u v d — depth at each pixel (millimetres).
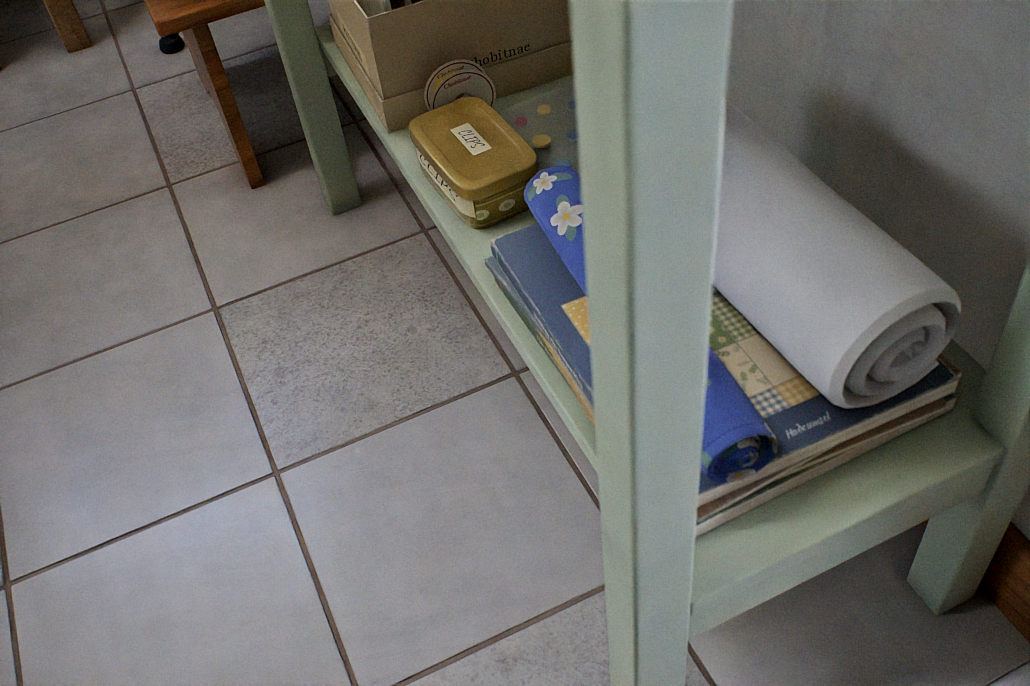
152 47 1514
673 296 384
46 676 840
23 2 1648
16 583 905
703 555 612
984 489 680
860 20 705
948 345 704
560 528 890
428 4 865
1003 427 637
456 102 877
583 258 691
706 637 810
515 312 764
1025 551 744
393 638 834
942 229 709
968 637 791
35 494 969
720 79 321
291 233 1194
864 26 704
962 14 617
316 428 992
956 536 733
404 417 992
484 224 828
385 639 835
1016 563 757
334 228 1193
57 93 1452
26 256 1211
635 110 314
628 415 429
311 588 873
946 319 599
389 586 867
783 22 790
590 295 414
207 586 884
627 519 494
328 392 1022
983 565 768
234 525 924
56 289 1166
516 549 880
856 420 622
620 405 434
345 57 1013
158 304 1133
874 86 718
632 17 291
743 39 852
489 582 861
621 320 391
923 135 690
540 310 710
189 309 1123
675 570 542
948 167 679
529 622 835
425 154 841
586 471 929
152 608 874
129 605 878
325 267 1151
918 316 571
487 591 856
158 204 1256
